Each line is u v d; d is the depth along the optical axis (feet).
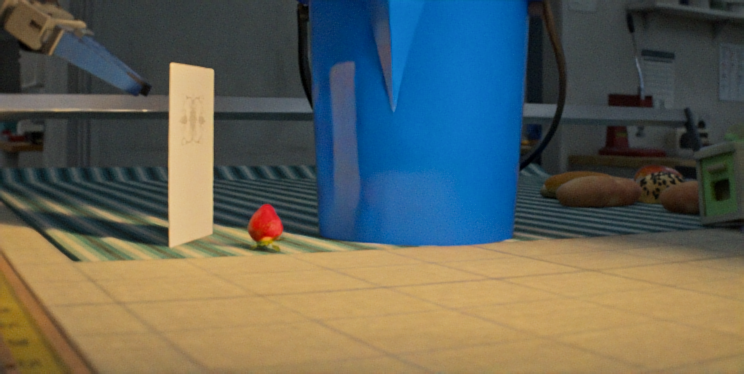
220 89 11.362
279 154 11.740
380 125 3.282
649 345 1.801
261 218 3.085
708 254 3.101
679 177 5.160
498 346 1.811
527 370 1.628
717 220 3.930
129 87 3.292
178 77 3.174
